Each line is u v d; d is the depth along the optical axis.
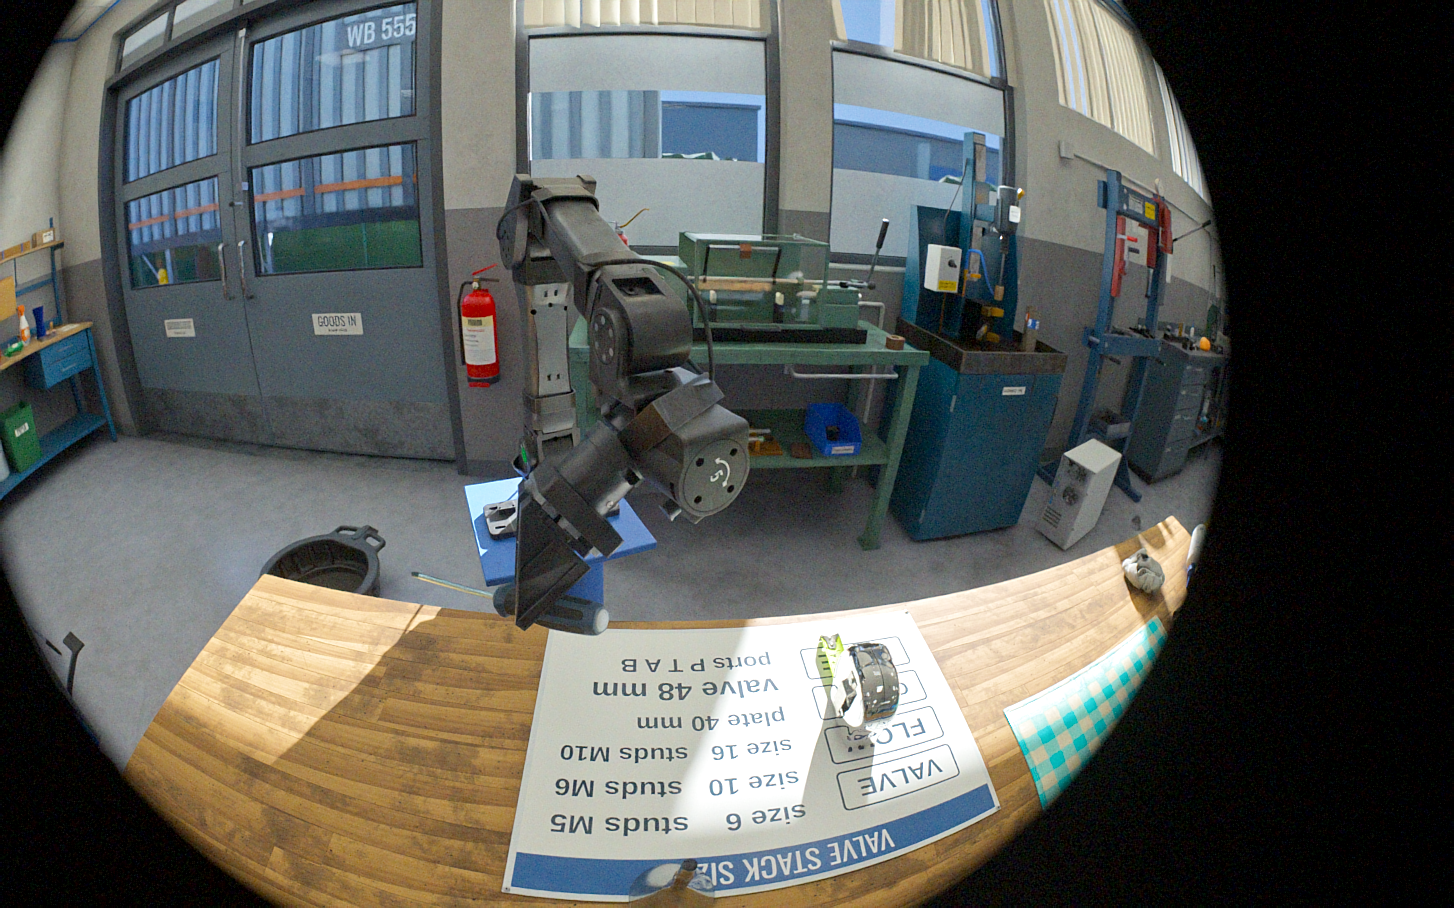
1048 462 2.254
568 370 0.616
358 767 0.324
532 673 0.457
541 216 0.476
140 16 1.728
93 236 2.156
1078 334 2.023
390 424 2.536
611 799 0.319
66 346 2.024
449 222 2.073
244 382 2.526
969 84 1.818
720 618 1.545
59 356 1.956
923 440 1.800
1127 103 1.568
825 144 1.881
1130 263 1.850
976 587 1.488
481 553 0.612
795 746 0.353
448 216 2.066
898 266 2.109
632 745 0.373
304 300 2.352
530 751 0.365
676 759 0.356
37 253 1.933
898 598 1.526
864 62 1.856
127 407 2.525
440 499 2.243
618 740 0.378
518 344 2.225
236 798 0.244
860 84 1.891
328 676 0.421
